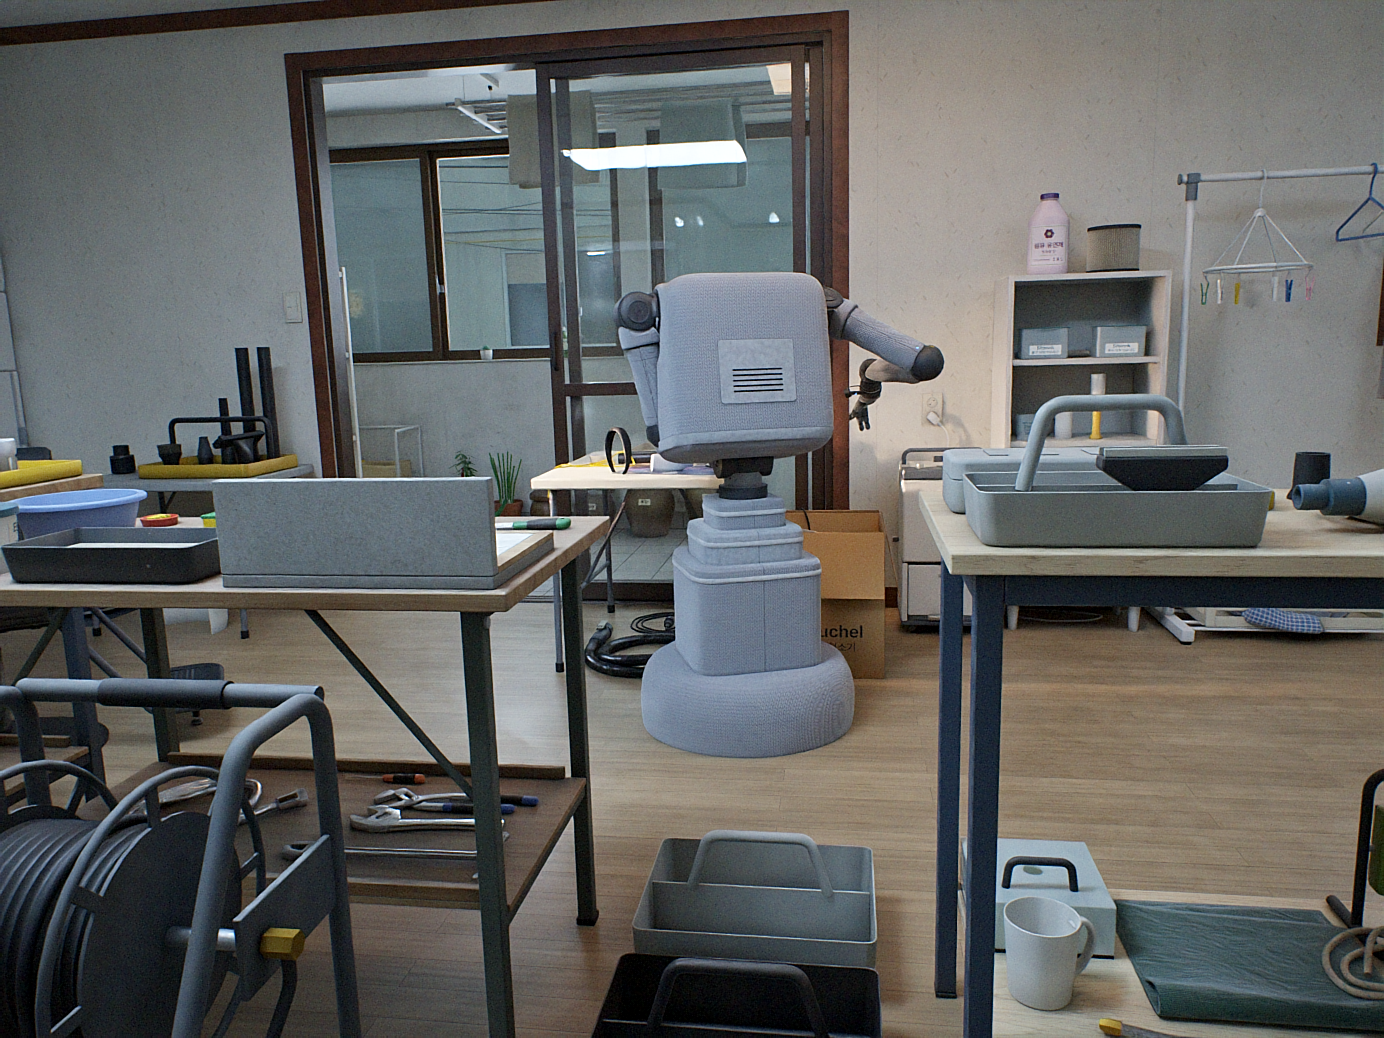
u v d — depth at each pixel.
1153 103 3.410
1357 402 3.477
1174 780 2.282
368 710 2.879
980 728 1.100
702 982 1.488
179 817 0.948
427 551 1.197
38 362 4.196
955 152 3.529
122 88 3.937
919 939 1.701
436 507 1.186
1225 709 2.704
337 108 5.328
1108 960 1.335
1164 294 3.207
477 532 1.184
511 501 5.611
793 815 2.163
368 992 1.601
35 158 4.041
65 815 1.016
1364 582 1.015
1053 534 1.047
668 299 2.439
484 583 1.194
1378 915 1.421
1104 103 3.432
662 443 2.583
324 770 1.030
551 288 3.853
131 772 2.489
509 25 3.679
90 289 4.104
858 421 3.068
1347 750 2.418
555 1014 1.535
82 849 0.900
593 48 3.656
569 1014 1.534
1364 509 1.073
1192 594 1.042
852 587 2.951
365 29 3.758
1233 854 1.951
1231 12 3.329
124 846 0.914
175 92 3.908
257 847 1.075
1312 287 3.436
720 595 2.494
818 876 1.654
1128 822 2.091
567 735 2.650
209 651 3.510
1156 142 3.429
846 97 3.545
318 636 3.661
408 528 1.196
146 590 1.247
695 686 2.503
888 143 3.556
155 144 3.957
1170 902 1.459
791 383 2.468
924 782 2.307
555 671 3.184
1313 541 1.048
